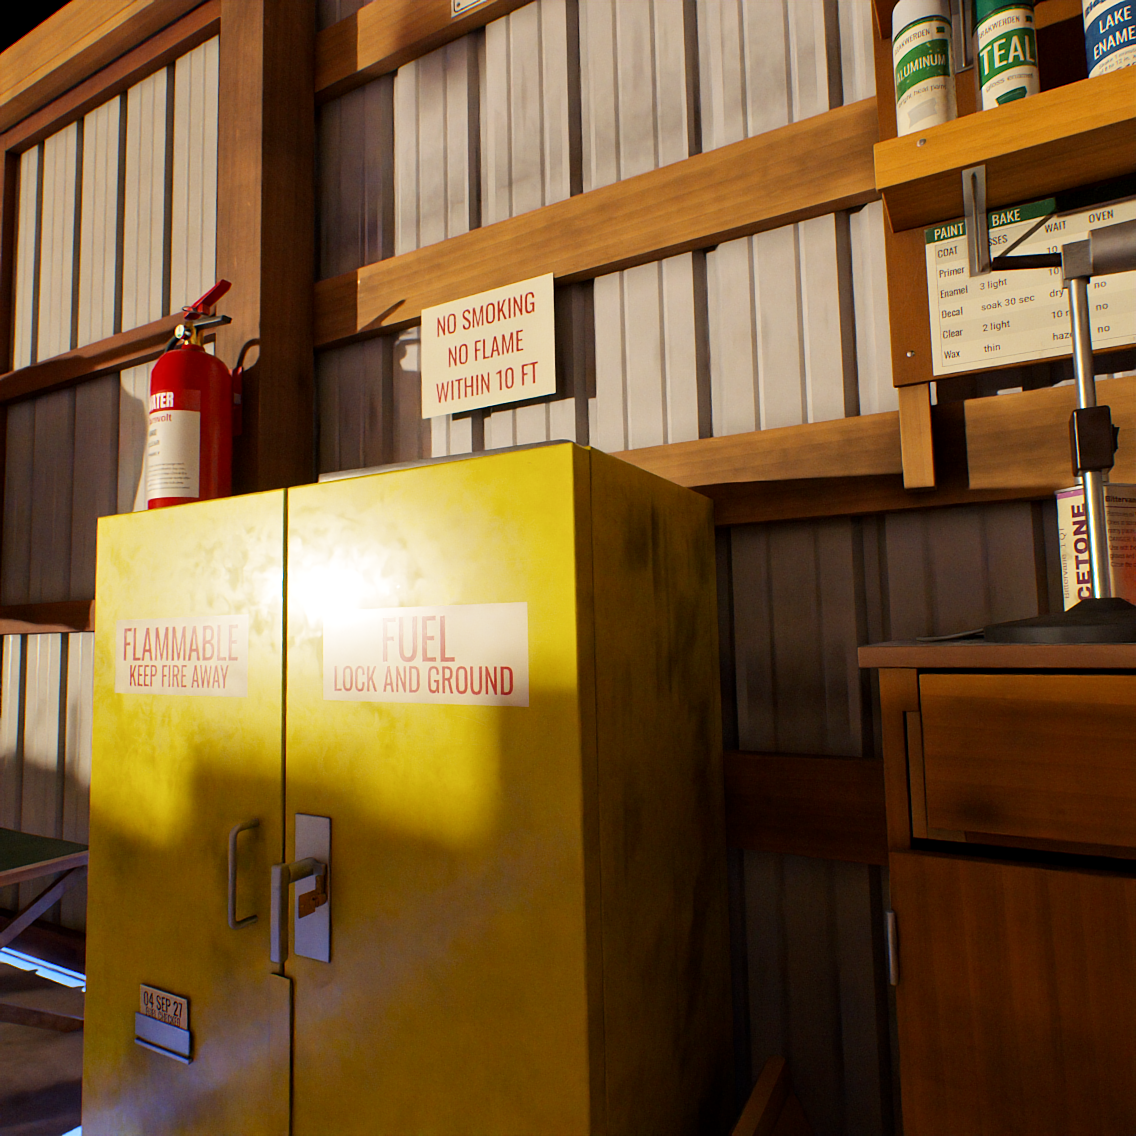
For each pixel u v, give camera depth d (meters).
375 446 1.604
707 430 1.264
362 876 0.899
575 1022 0.754
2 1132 1.443
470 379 1.441
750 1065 1.160
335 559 0.951
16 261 2.549
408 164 1.606
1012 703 0.629
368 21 1.636
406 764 0.877
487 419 1.490
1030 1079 0.607
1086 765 0.602
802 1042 1.121
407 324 1.556
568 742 0.776
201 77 2.107
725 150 1.222
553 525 0.800
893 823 0.684
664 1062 0.905
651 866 0.905
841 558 1.135
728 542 1.231
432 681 0.865
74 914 2.166
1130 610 0.689
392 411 1.610
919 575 1.082
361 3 1.706
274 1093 0.941
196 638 1.073
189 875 1.051
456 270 1.477
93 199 2.335
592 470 0.829
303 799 0.953
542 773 0.789
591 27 1.404
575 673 0.777
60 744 2.262
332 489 0.961
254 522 1.029
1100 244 0.722
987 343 0.978
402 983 0.861
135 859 1.112
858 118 1.123
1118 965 0.584
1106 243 0.720
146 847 1.101
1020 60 0.874
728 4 1.275
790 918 1.140
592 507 0.825
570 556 0.788
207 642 1.061
